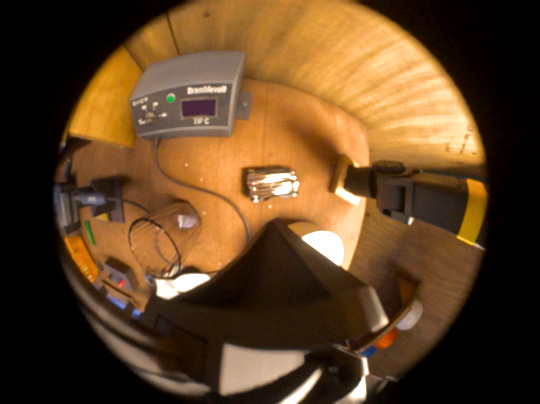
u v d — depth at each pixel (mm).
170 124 101
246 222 192
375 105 150
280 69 127
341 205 247
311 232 174
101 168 81
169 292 157
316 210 229
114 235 114
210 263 190
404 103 92
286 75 142
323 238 178
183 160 152
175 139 140
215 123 120
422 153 213
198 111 100
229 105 106
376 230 740
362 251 845
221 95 93
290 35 53
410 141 201
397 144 265
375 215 763
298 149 199
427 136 121
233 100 103
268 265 51
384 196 124
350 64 79
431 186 53
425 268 273
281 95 172
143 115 72
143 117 74
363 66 71
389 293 475
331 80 132
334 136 215
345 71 98
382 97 116
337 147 221
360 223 283
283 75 143
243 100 155
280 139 187
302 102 184
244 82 149
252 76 147
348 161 213
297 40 61
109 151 85
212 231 183
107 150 81
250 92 154
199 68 66
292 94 176
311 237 171
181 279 166
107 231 104
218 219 183
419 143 176
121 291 112
